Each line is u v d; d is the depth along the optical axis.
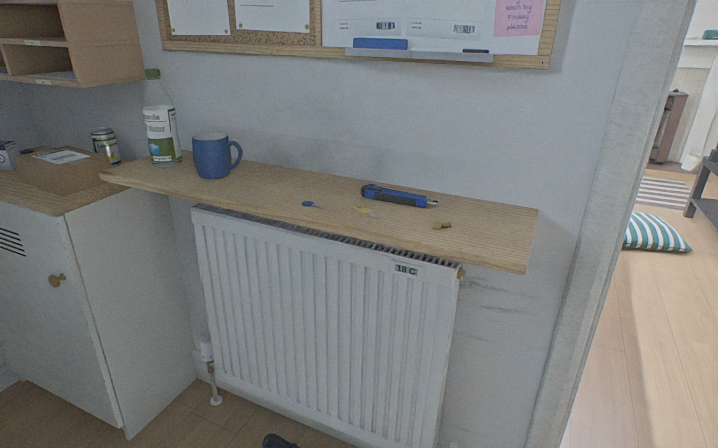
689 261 2.413
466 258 0.700
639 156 0.742
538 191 0.846
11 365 1.502
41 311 1.243
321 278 1.040
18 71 1.137
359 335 1.055
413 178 0.950
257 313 1.188
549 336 0.948
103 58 1.063
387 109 0.918
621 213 0.787
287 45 0.944
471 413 1.122
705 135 3.792
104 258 1.157
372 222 0.792
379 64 0.890
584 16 0.712
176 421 1.426
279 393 1.288
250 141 1.107
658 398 1.531
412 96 0.885
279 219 0.842
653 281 2.224
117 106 1.272
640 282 2.214
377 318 1.016
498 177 0.870
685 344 1.790
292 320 1.140
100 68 1.061
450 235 0.747
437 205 0.867
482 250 0.700
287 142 1.059
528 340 0.974
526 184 0.851
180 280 1.430
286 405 1.285
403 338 1.003
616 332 1.856
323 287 1.048
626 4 0.684
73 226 1.063
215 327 1.295
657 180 3.629
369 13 0.848
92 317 1.160
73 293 1.121
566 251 0.865
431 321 0.948
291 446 1.226
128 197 1.190
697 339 1.819
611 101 0.739
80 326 1.173
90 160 1.113
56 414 1.446
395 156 0.950
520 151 0.833
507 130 0.830
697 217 2.960
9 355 1.475
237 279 1.172
